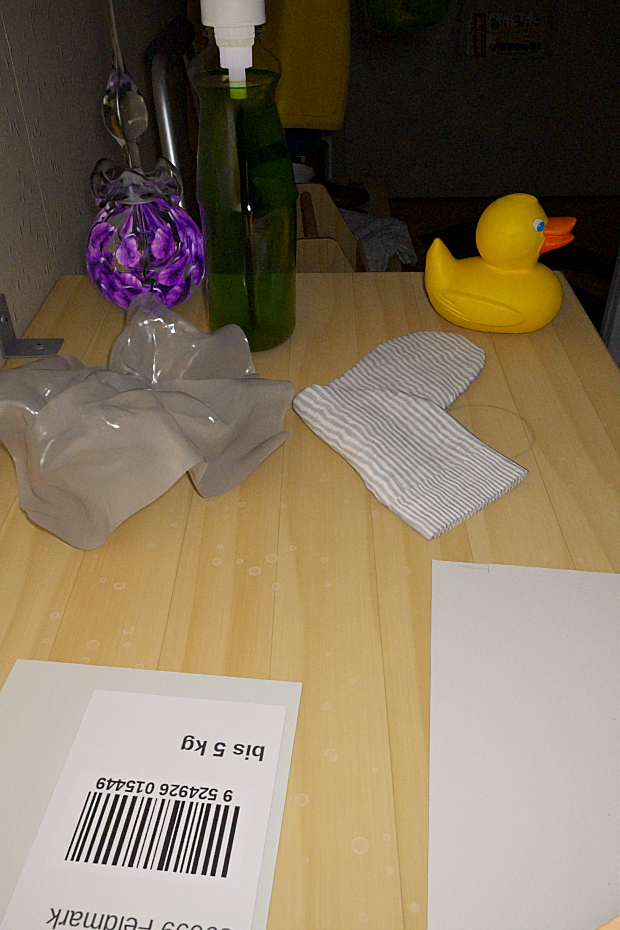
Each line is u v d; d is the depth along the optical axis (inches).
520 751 10.94
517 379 19.16
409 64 112.63
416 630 12.92
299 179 60.38
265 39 38.00
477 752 10.94
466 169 121.44
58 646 12.74
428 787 10.70
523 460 16.56
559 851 9.83
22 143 21.79
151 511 15.39
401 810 10.46
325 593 13.60
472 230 112.90
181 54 27.80
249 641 12.78
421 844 10.10
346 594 13.58
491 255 19.70
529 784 10.55
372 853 10.01
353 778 10.84
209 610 13.32
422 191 123.51
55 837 10.16
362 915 9.42
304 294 23.10
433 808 10.30
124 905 9.48
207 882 9.69
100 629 13.02
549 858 9.76
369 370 19.21
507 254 19.46
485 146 119.37
